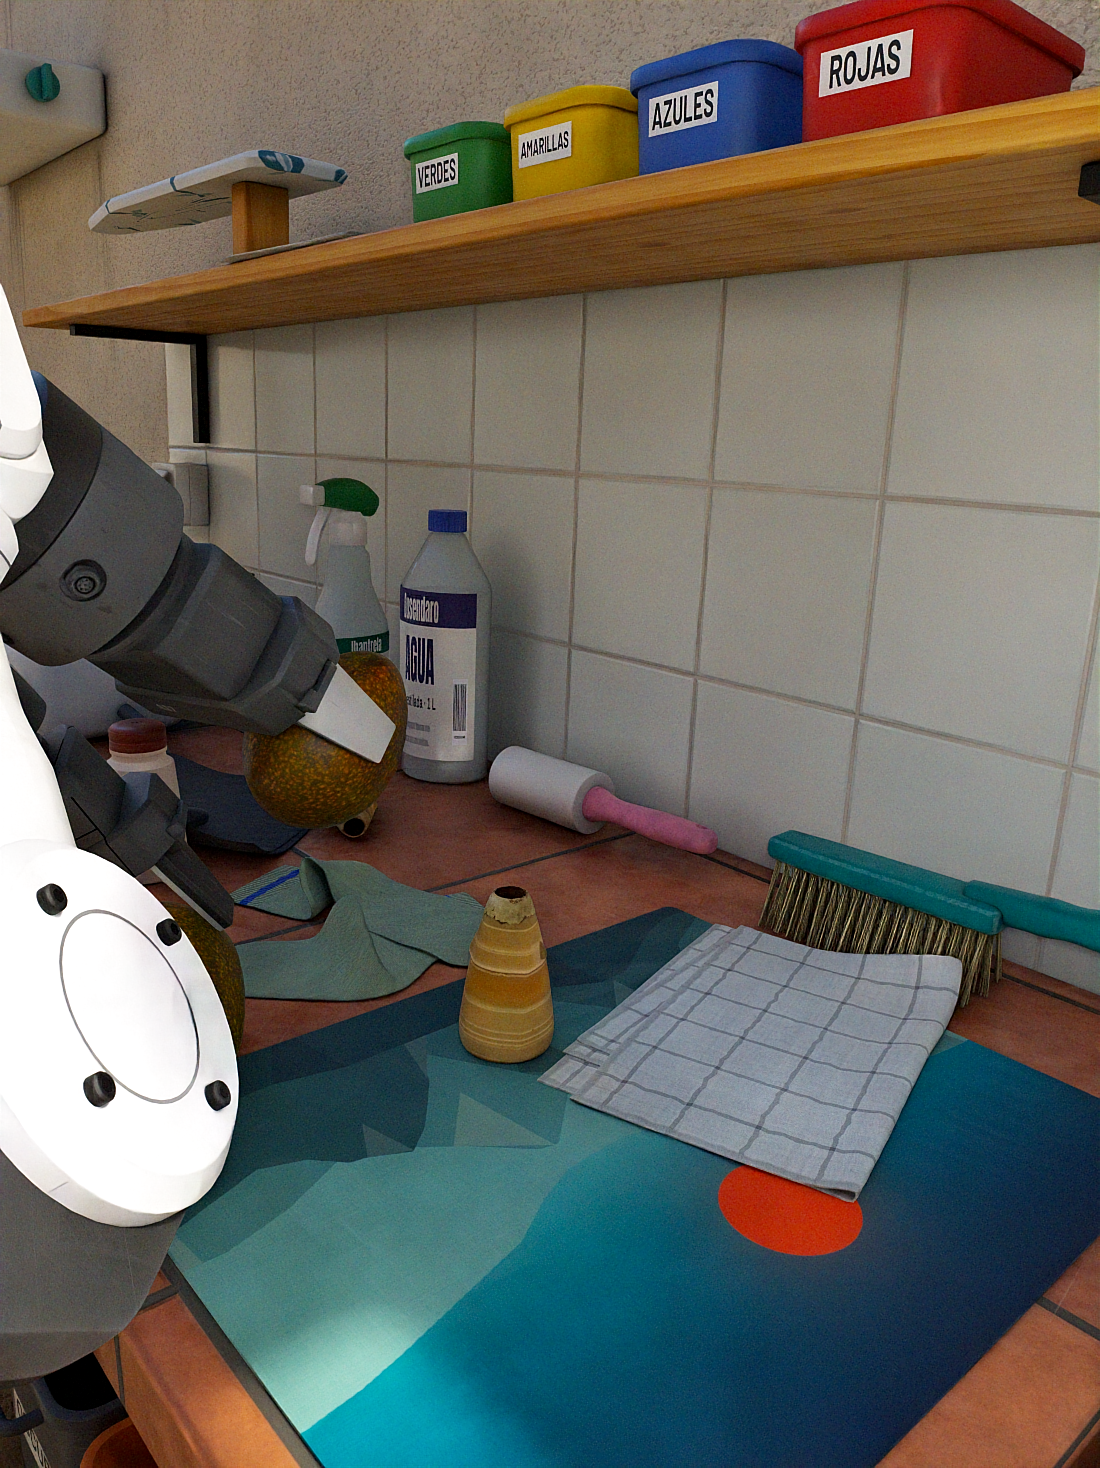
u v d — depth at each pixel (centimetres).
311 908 70.7
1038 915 60.4
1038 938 68.0
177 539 40.8
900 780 74.0
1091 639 63.0
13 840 25.2
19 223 196.3
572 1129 50.3
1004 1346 38.8
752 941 69.3
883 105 50.0
